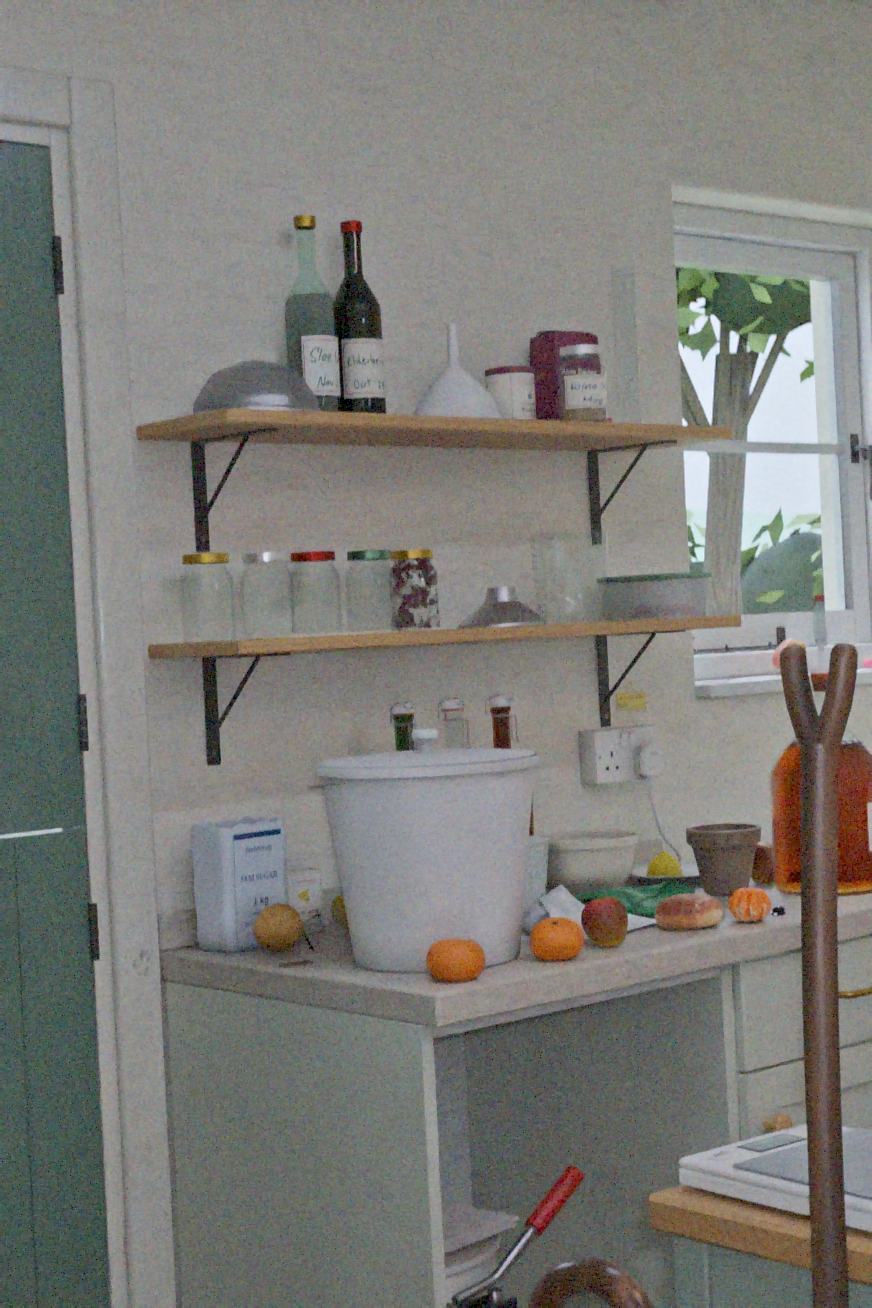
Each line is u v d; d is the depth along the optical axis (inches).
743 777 143.32
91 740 109.63
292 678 118.34
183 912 112.57
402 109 124.68
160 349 113.06
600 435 123.03
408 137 124.93
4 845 106.26
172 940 111.99
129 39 112.25
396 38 124.49
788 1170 60.78
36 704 107.64
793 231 154.10
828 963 56.94
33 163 108.27
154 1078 110.89
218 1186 108.45
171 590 113.18
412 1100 95.96
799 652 58.06
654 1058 112.59
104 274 109.98
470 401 118.84
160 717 112.53
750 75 145.38
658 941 106.47
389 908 100.19
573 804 132.60
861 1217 57.70
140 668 110.87
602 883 123.44
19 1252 106.36
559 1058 118.28
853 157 152.70
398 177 124.36
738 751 143.02
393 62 124.31
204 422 106.83
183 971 110.03
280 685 117.78
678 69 140.58
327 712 119.95
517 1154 121.38
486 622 121.81
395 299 123.95
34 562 107.75
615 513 135.78
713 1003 109.13
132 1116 109.95
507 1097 121.81
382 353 119.13
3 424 106.77
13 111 106.70
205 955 109.48
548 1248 119.75
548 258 132.24
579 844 122.65
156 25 113.39
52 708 108.24
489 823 99.89
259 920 107.66
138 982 110.36
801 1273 59.01
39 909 107.50
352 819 100.68
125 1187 109.97
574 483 133.39
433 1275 95.42
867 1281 56.64
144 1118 110.43
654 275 138.65
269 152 118.19
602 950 104.46
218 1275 108.83
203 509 114.41
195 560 110.33
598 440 126.37
